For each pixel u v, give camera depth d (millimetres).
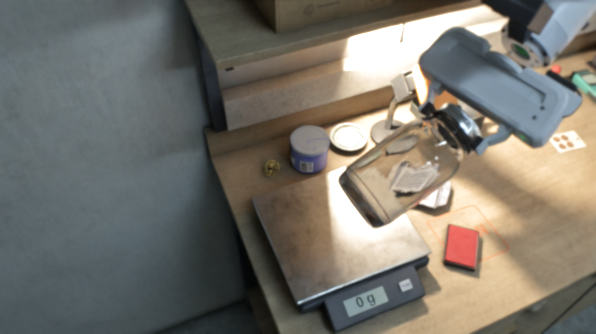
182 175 1189
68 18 787
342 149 1142
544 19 490
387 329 868
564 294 1645
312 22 741
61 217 1131
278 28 723
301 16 724
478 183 1096
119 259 1347
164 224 1309
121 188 1139
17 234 1112
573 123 1229
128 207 1199
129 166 1096
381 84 1158
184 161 1155
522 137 546
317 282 878
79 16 793
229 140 1130
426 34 1160
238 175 1114
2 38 762
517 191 1080
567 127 1219
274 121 1143
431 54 621
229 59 689
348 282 878
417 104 1253
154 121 1027
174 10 856
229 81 1026
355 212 983
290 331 866
